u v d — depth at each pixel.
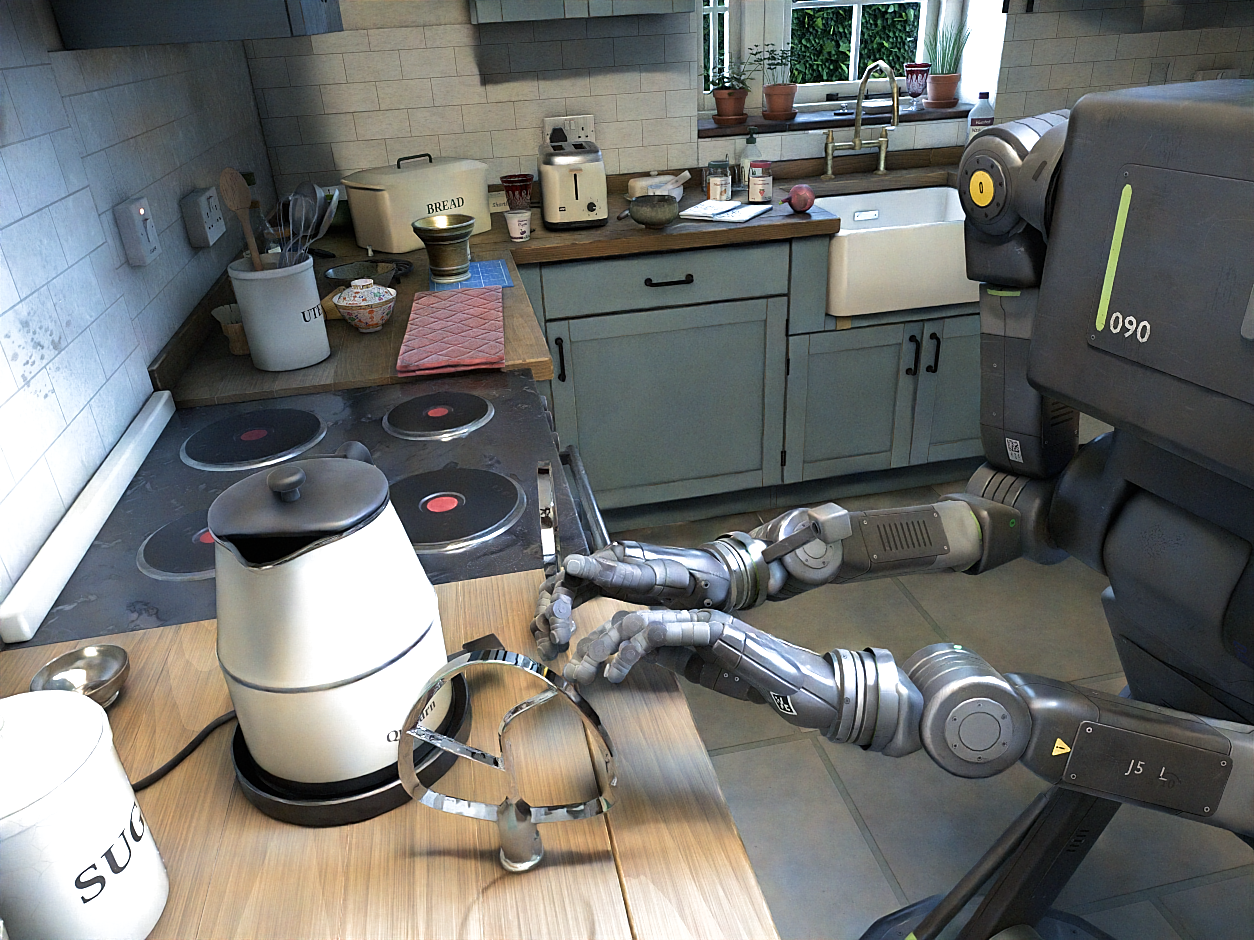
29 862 0.487
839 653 0.576
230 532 0.578
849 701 0.553
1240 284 0.581
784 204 2.519
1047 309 0.737
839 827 1.730
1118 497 0.776
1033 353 0.762
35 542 0.954
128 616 0.892
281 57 2.452
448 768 0.675
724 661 0.592
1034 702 0.555
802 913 1.570
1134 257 0.649
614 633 0.569
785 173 2.873
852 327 2.541
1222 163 0.577
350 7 2.440
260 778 0.661
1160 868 1.617
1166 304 0.633
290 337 1.461
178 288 1.564
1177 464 0.709
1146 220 0.634
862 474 2.843
